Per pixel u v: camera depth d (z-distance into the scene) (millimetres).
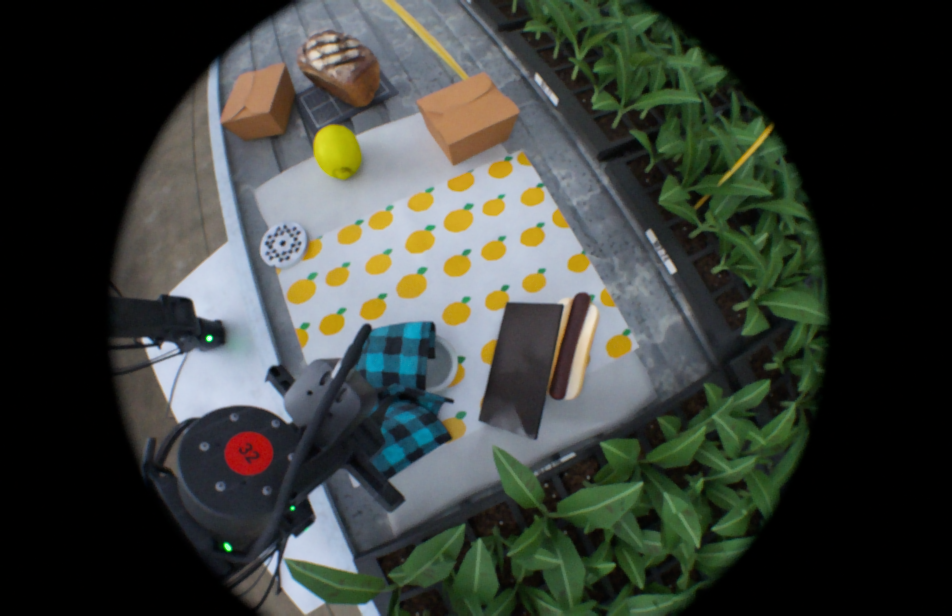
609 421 432
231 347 584
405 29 606
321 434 196
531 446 427
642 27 413
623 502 270
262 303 460
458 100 472
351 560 375
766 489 284
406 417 402
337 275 483
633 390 440
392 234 497
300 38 614
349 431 209
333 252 492
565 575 278
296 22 633
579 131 476
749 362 390
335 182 521
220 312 600
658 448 298
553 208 502
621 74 395
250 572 352
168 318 447
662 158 460
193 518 133
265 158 538
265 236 491
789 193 353
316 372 199
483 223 498
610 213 501
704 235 431
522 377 407
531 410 385
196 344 515
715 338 397
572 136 540
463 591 279
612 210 502
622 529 306
